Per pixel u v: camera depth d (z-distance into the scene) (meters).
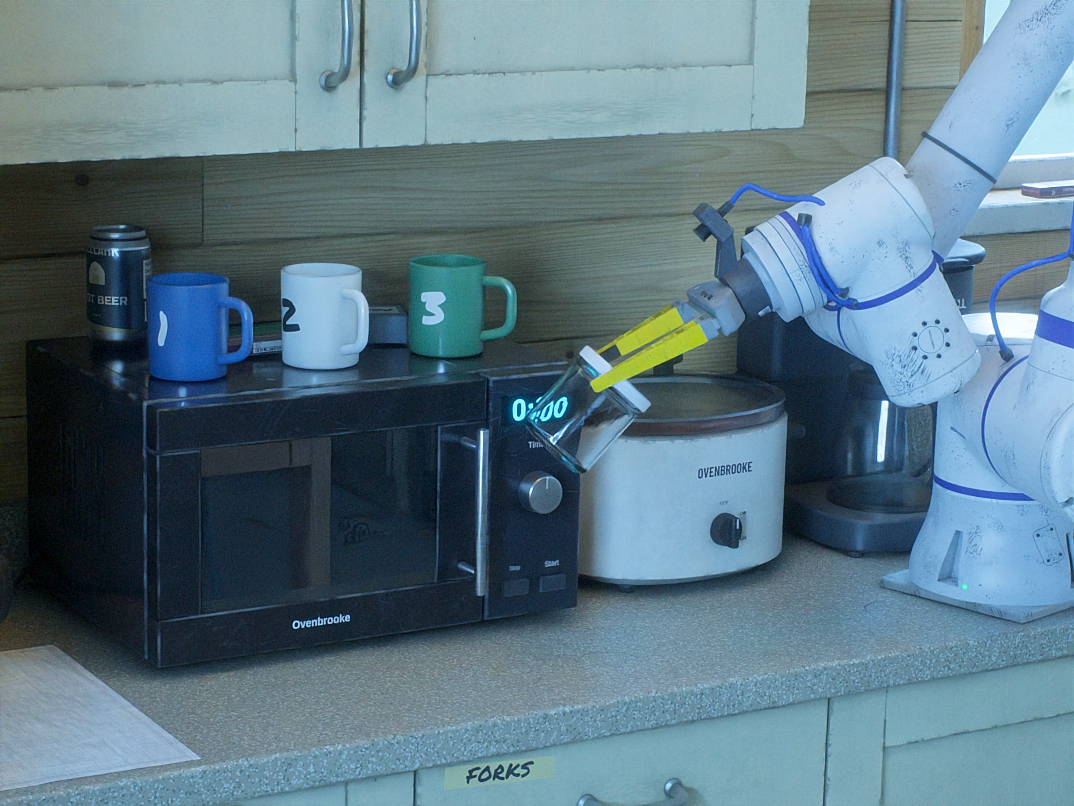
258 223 3.036
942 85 3.477
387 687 2.656
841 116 3.407
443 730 2.548
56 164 2.905
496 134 2.820
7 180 2.881
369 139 2.747
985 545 2.949
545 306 3.245
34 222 2.905
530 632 2.841
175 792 2.419
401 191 3.118
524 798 2.640
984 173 2.827
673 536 2.968
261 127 2.686
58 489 2.843
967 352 2.728
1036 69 2.817
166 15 2.621
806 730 2.799
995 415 2.850
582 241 3.253
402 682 2.672
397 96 2.754
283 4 2.680
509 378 2.784
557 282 3.247
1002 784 2.962
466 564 2.788
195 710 2.576
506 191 3.187
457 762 2.593
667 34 2.909
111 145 2.611
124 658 2.724
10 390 2.933
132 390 2.664
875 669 2.796
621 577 2.972
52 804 2.361
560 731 2.615
